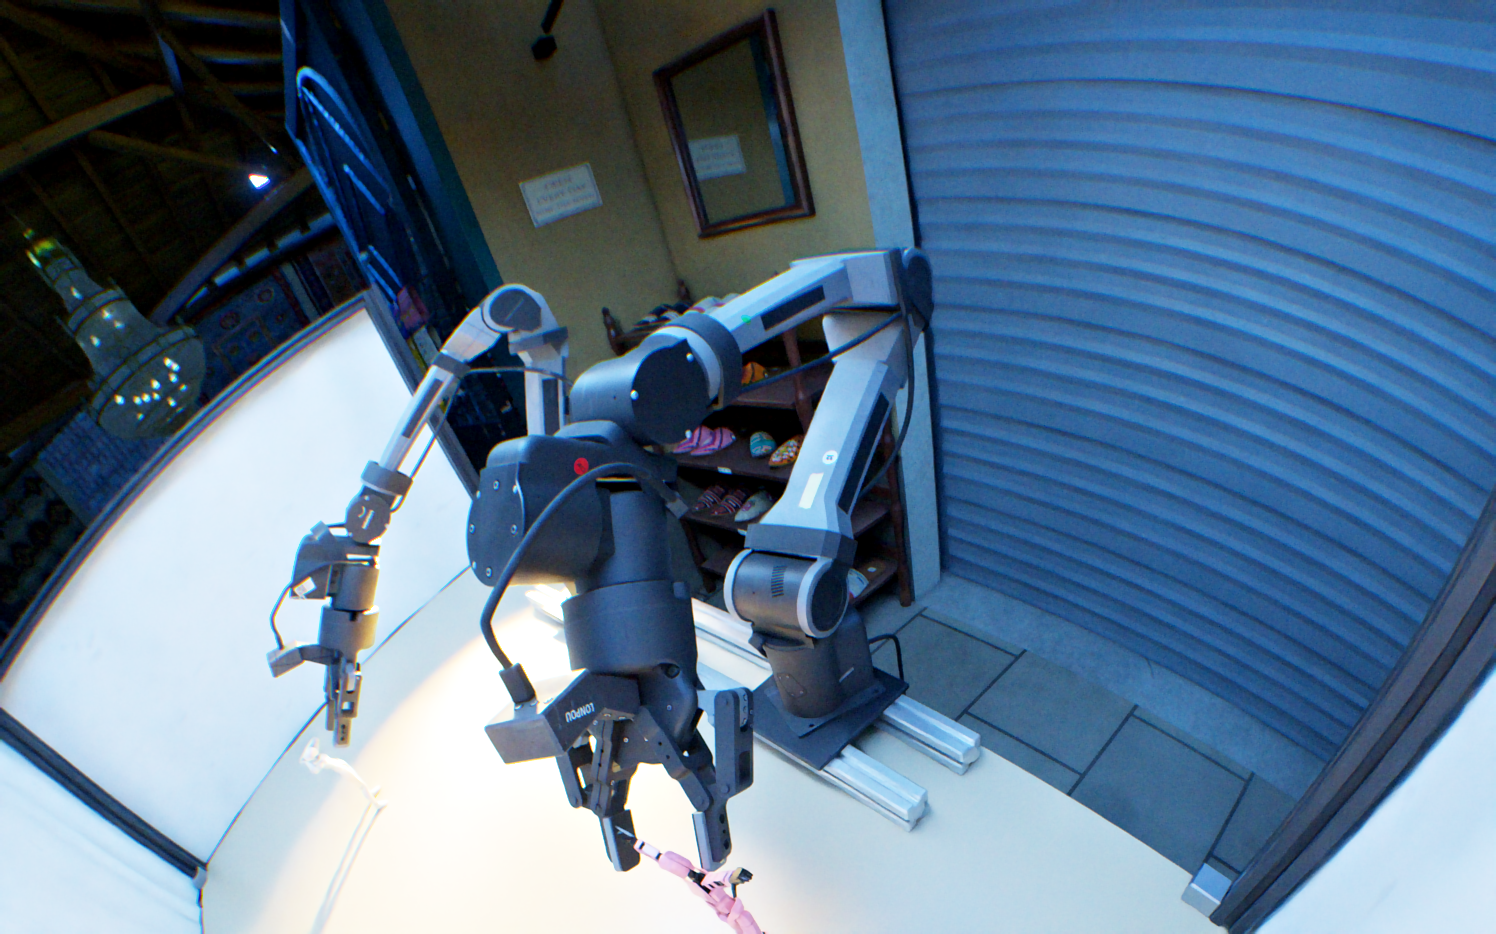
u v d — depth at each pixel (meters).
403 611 0.846
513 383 1.112
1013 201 0.663
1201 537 1.223
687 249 0.981
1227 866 1.381
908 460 1.424
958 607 1.864
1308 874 0.349
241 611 0.560
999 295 0.936
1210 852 1.402
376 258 0.664
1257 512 1.059
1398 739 0.219
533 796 0.593
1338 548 0.974
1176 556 1.323
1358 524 0.882
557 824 0.570
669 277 1.084
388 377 0.507
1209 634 1.458
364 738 0.719
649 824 0.552
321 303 2.409
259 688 0.670
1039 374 1.098
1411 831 0.205
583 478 0.194
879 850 0.508
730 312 0.228
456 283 3.566
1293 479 0.916
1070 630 1.768
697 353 0.218
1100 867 0.477
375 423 0.553
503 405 1.187
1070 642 1.745
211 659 0.550
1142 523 1.311
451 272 3.371
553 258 0.802
